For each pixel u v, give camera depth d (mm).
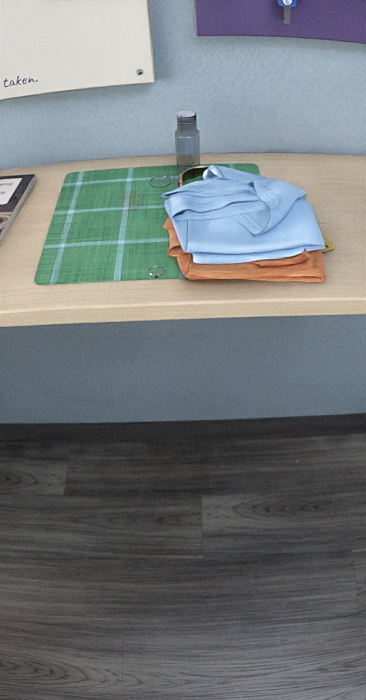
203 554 1235
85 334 1103
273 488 1342
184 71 655
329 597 1134
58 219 658
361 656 1022
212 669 1040
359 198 664
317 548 1222
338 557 1200
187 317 563
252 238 575
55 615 1140
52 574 1213
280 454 1408
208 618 1125
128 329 1091
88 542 1269
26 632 1109
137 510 1323
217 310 554
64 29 578
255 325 1081
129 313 558
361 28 566
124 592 1178
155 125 725
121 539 1272
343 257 583
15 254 619
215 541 1256
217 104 696
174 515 1309
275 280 558
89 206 674
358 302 542
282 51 624
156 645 1086
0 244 635
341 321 1069
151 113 709
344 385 1257
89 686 1019
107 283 572
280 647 1063
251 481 1360
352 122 708
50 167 759
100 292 563
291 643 1067
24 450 1457
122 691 1010
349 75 645
